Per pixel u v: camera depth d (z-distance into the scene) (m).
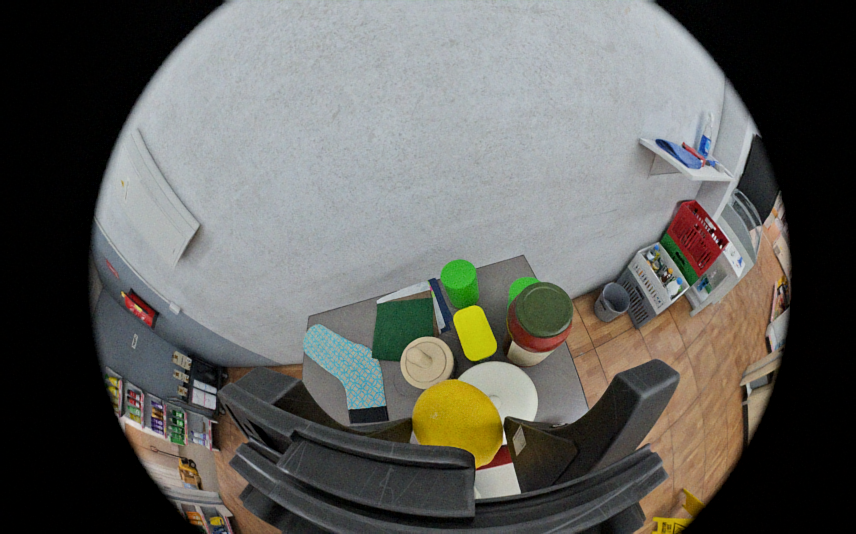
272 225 0.437
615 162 0.426
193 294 0.515
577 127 0.348
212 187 0.266
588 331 1.096
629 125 0.306
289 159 0.319
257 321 0.813
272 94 0.186
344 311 0.475
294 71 0.168
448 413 0.102
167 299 0.447
